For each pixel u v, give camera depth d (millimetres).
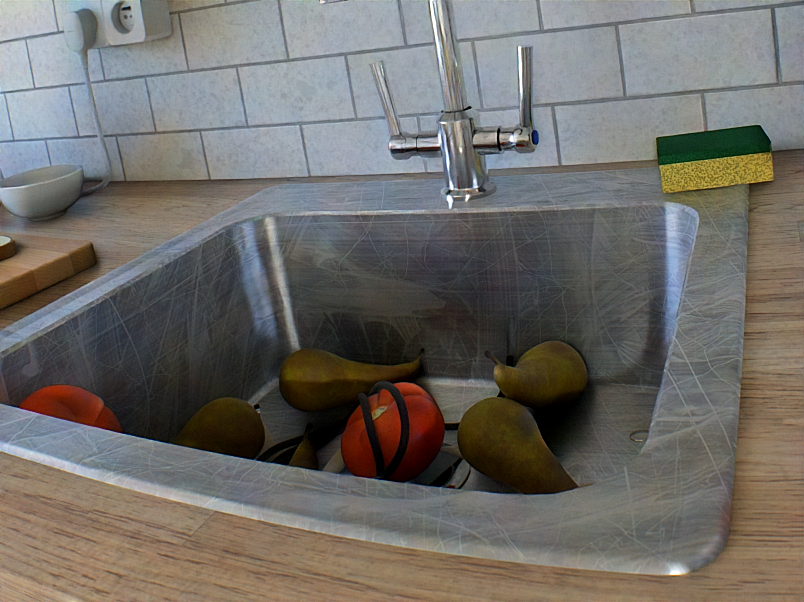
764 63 722
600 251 662
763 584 227
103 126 1022
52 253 654
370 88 869
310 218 762
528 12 794
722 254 509
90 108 1026
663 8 747
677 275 630
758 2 715
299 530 294
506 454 529
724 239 534
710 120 747
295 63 898
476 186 734
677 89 754
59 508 316
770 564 236
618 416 621
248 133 936
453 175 734
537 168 811
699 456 302
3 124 1101
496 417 551
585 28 777
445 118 731
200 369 672
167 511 312
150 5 920
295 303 775
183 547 287
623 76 771
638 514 274
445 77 732
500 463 529
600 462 562
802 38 706
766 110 727
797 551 239
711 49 737
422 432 551
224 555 281
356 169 891
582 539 264
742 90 732
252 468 340
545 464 517
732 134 679
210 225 758
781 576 229
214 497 316
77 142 1046
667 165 653
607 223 658
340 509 301
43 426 389
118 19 935
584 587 243
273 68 909
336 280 758
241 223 762
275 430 669
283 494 316
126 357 597
